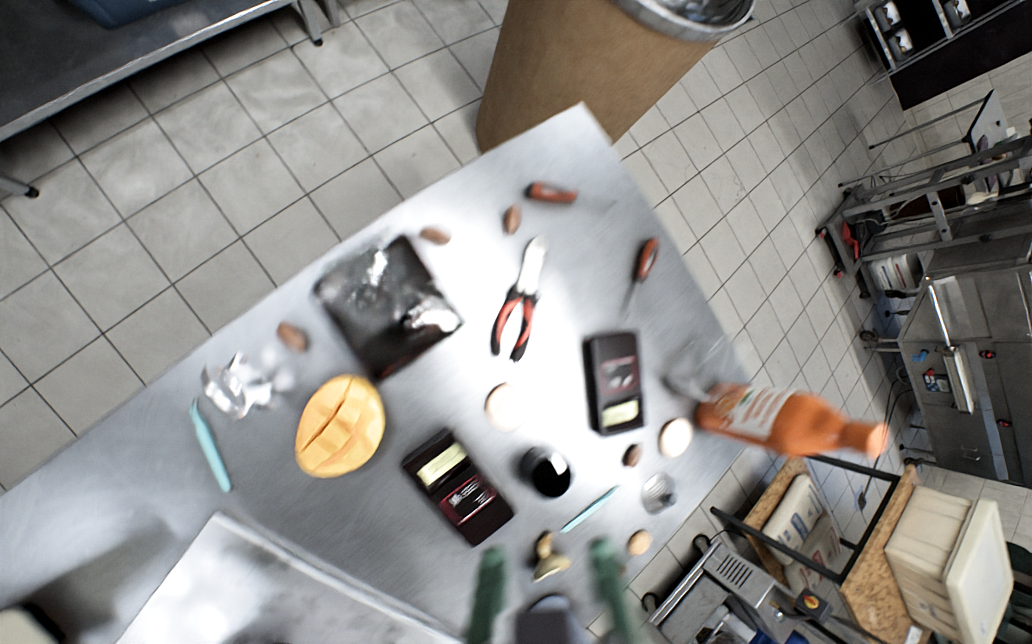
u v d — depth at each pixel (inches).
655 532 20.24
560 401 18.37
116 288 37.66
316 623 13.78
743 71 74.48
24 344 34.14
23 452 33.75
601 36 25.01
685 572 64.87
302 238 45.26
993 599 38.60
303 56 45.14
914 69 94.22
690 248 66.25
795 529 58.36
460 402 16.77
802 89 82.34
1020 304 53.65
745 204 72.11
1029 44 72.91
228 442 13.49
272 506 13.95
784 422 15.36
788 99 79.86
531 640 4.70
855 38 94.66
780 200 76.44
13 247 33.87
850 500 84.95
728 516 62.45
